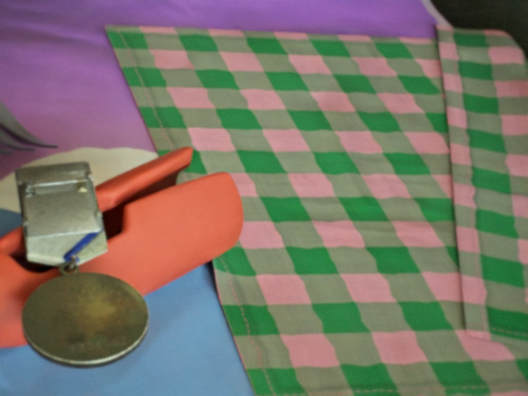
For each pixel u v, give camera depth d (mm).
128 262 443
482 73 665
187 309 475
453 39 692
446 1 736
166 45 628
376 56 661
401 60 663
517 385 475
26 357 439
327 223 534
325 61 646
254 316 477
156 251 450
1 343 425
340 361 466
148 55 617
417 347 481
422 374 469
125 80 597
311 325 479
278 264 505
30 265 453
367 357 471
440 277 519
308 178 558
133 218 447
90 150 546
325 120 600
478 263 530
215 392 443
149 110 578
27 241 430
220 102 595
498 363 483
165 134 565
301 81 625
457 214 556
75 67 598
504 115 632
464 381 471
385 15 700
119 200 458
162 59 617
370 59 657
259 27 664
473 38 696
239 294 486
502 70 667
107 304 411
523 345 492
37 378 432
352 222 538
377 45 671
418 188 569
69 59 602
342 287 501
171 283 485
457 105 634
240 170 553
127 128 565
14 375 431
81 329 403
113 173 535
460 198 567
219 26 657
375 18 696
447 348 484
